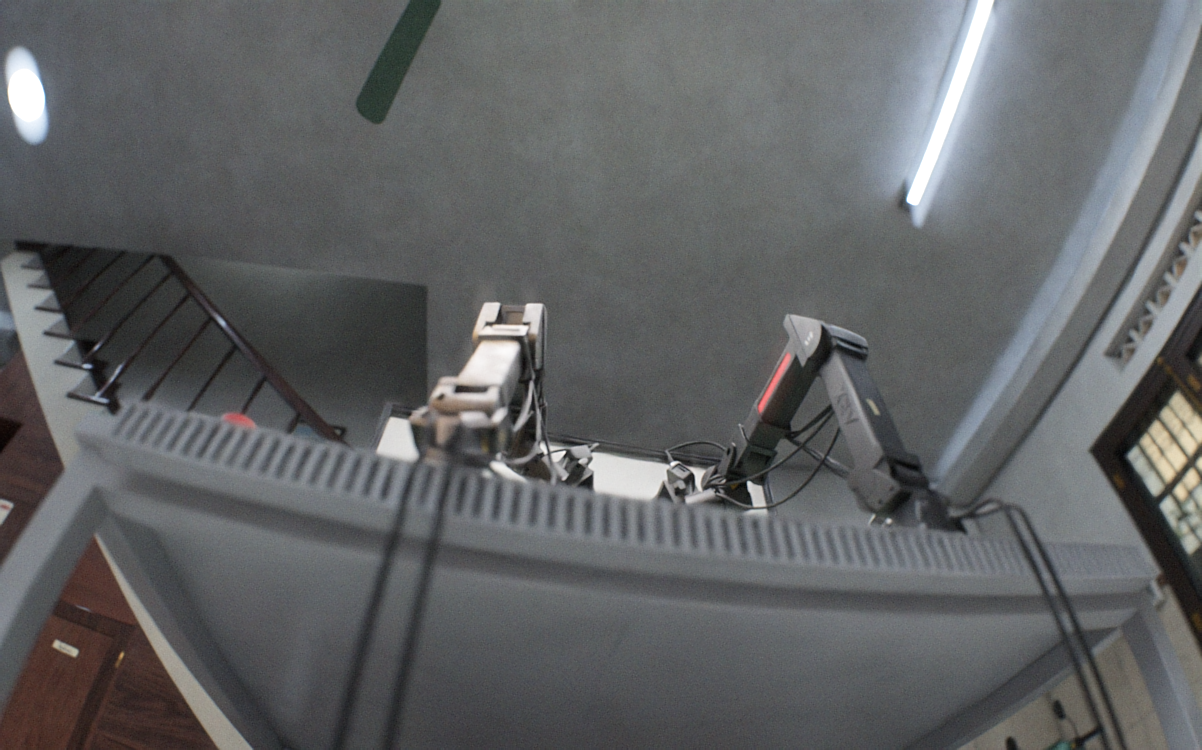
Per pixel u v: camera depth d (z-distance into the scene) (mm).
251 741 761
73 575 1505
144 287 4167
